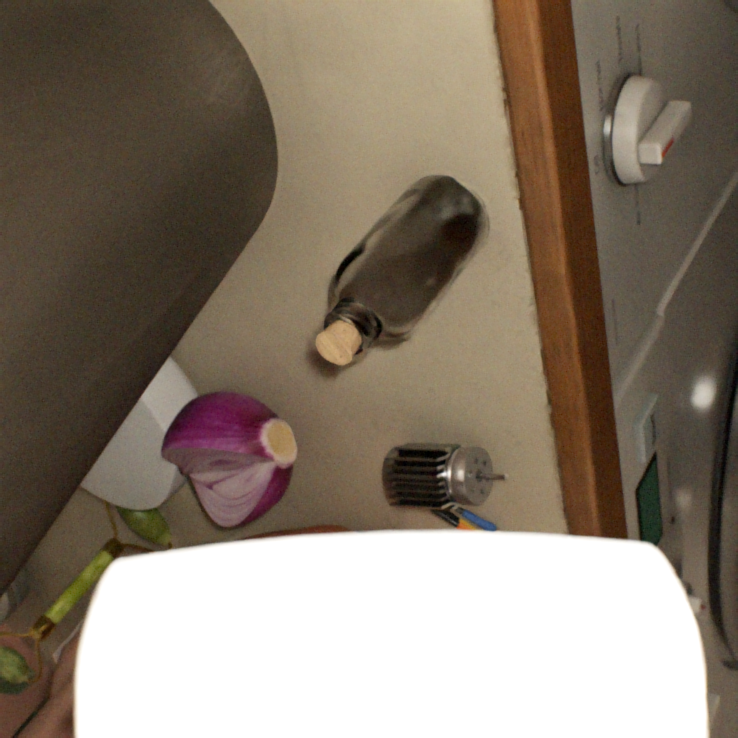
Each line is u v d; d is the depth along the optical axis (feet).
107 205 1.432
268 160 1.729
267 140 1.712
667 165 2.212
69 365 1.387
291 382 2.069
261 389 2.122
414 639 0.385
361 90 1.620
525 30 1.446
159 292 1.532
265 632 0.386
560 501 1.920
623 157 1.869
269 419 1.996
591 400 1.792
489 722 0.386
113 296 1.443
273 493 2.028
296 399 2.091
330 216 1.788
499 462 1.934
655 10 2.034
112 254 1.436
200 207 1.583
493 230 1.655
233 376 2.138
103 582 0.414
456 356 1.837
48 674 3.334
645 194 2.087
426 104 1.582
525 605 0.390
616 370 2.088
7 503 1.332
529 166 1.561
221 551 0.421
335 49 1.600
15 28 1.423
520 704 0.386
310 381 2.043
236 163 1.647
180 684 0.385
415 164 1.651
